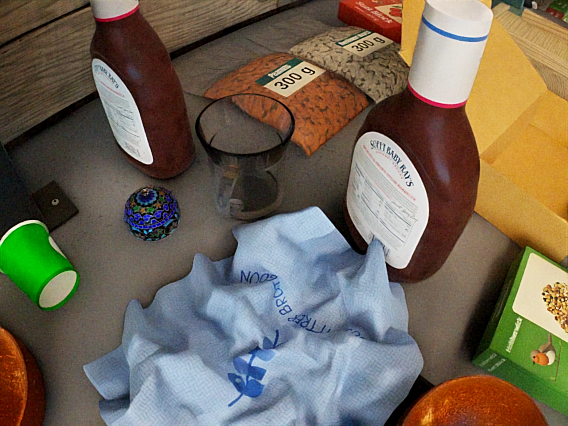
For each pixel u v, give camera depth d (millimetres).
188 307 331
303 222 347
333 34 582
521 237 384
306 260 354
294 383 283
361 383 269
